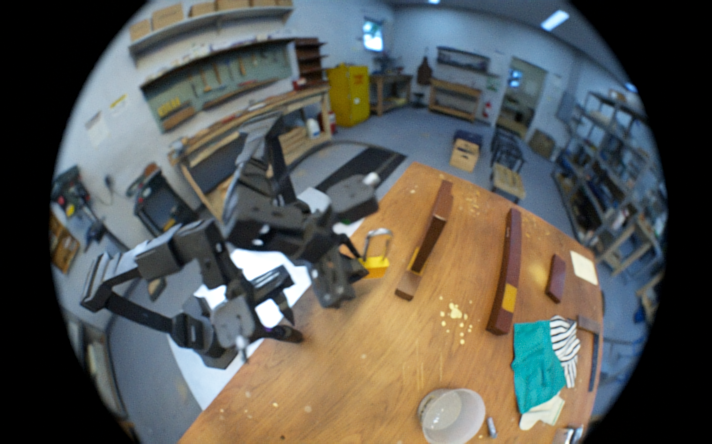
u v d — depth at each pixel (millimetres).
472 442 134
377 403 225
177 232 152
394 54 3370
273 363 272
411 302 350
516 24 1138
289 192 482
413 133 2721
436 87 3472
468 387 219
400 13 2330
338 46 2112
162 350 693
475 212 505
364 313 342
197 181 1540
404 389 239
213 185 1754
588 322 191
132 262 114
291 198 494
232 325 133
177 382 568
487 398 193
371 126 2957
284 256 596
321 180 1908
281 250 193
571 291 282
